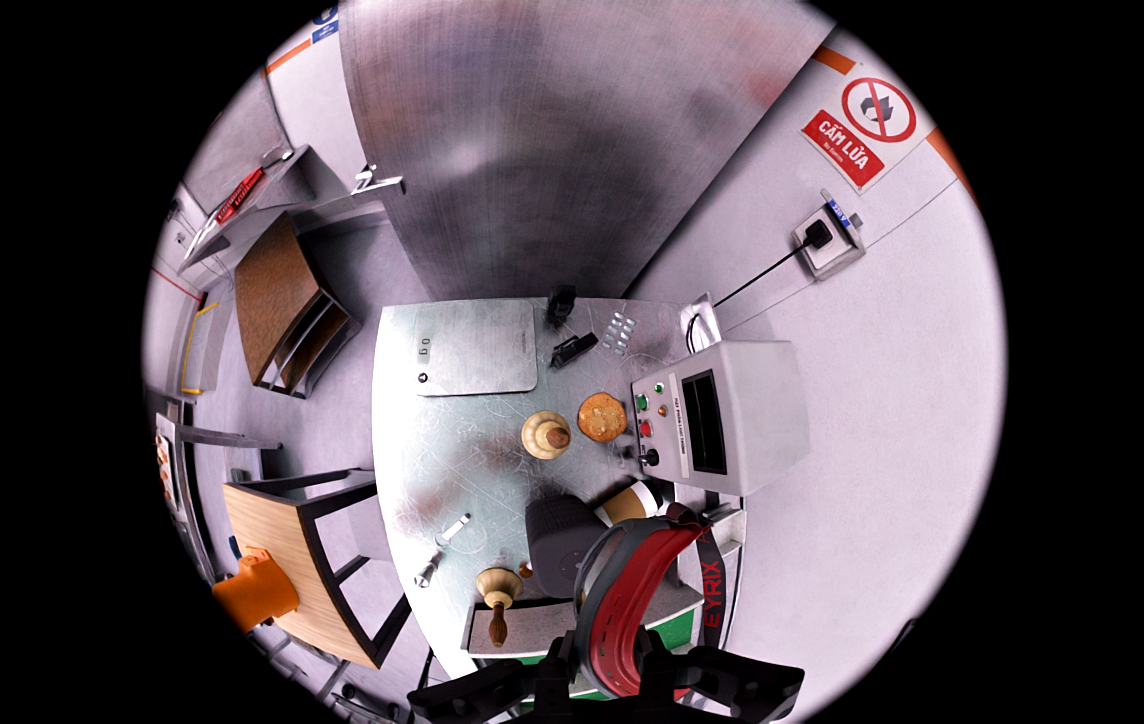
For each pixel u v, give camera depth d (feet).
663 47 0.449
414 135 0.812
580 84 0.723
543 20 0.319
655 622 0.705
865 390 0.682
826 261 0.762
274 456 2.201
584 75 0.667
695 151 1.134
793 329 1.174
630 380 1.519
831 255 0.722
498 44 0.422
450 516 1.060
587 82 0.711
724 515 0.997
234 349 2.160
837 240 0.661
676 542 0.318
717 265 1.787
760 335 1.450
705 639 0.257
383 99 0.496
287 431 2.497
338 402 3.054
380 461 1.042
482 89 0.669
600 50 0.511
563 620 0.812
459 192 1.343
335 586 0.622
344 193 2.933
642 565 0.290
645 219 1.837
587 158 1.240
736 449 0.700
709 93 0.680
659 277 2.670
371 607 1.899
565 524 0.805
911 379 0.393
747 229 1.399
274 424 2.393
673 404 1.075
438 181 1.200
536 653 0.554
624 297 3.576
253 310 1.666
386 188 1.063
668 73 0.610
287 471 2.256
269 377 2.567
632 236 2.053
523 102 0.803
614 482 1.317
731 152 1.078
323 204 2.840
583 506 1.030
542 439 1.125
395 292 3.854
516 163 1.216
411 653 1.639
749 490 0.641
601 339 1.550
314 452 2.632
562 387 1.411
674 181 1.421
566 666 0.167
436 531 1.009
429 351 1.233
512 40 0.414
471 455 1.191
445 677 1.522
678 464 1.024
